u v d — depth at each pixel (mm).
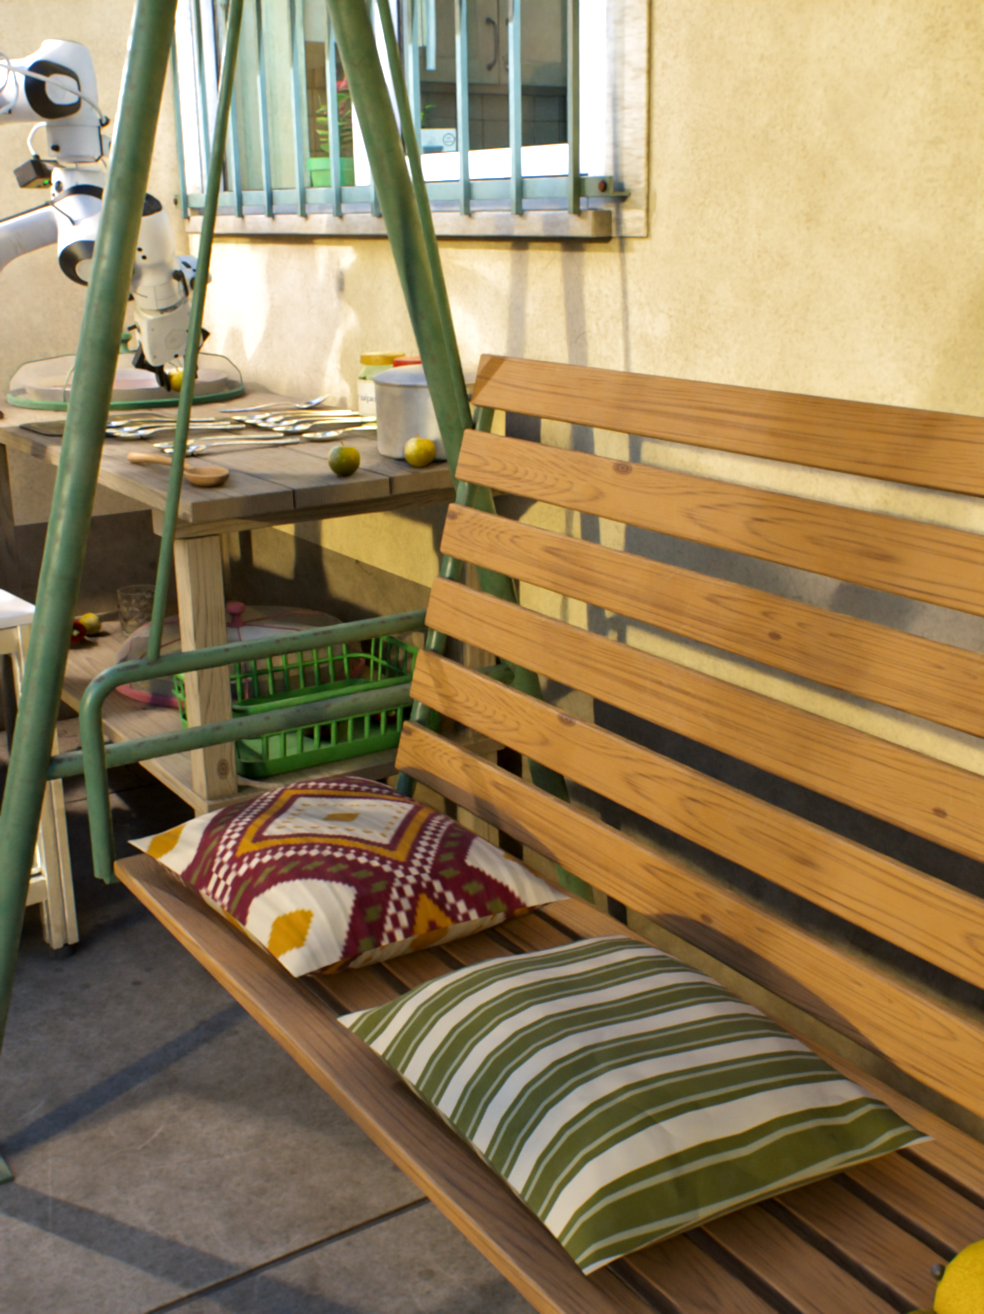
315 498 1948
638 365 2014
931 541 1154
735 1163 993
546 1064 1037
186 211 3104
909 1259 988
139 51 1549
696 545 1975
